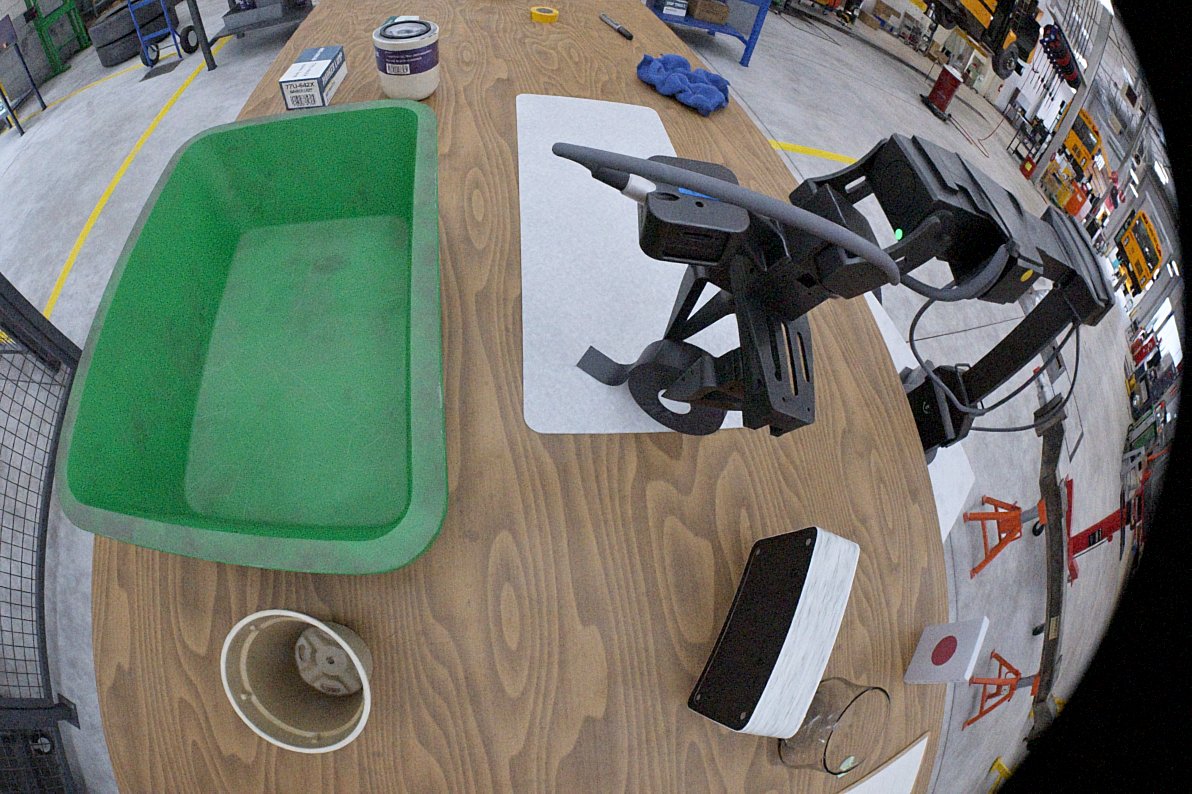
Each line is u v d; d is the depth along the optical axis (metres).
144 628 0.219
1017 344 0.208
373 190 0.433
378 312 0.394
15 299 0.779
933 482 0.404
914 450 0.318
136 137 2.011
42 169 1.950
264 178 0.402
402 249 0.435
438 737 0.207
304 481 0.307
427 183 0.307
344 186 0.424
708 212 0.167
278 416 0.335
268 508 0.292
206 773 0.152
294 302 0.397
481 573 0.281
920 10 5.743
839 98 2.721
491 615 0.264
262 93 0.635
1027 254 0.088
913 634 0.202
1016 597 0.542
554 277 0.424
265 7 2.310
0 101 2.129
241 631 0.181
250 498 0.295
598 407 0.353
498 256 0.440
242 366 0.357
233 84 2.272
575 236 0.455
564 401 0.355
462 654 0.247
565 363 0.374
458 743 0.205
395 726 0.210
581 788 0.180
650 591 0.272
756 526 0.295
